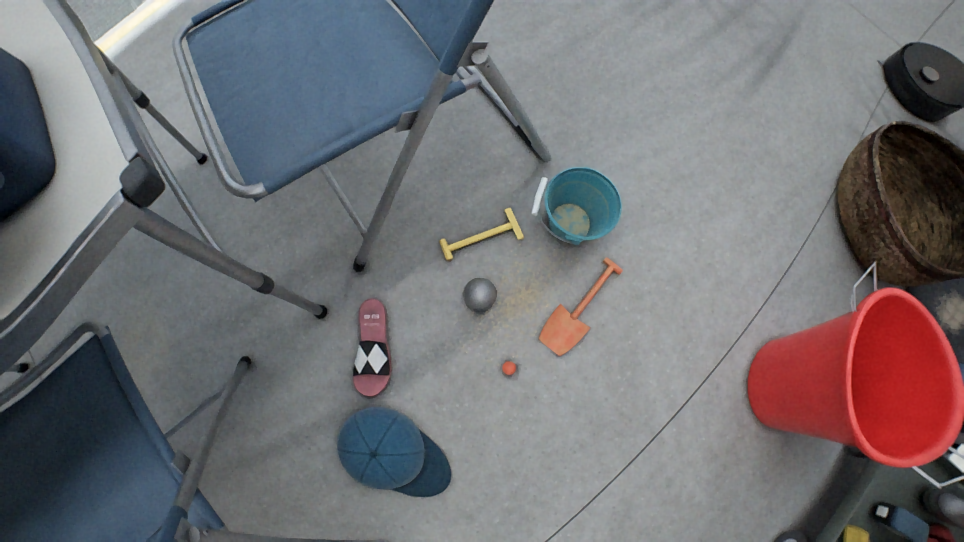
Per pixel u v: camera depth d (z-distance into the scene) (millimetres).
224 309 939
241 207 1005
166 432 743
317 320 941
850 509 666
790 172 1087
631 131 1092
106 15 1217
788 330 965
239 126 580
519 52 1148
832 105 1177
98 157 276
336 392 902
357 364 877
